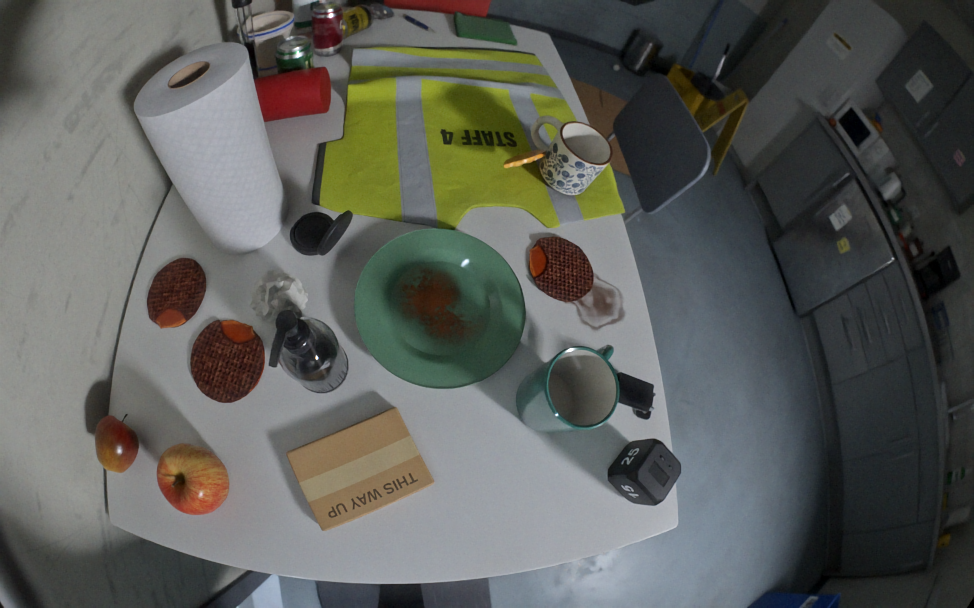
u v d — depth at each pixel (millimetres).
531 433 377
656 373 448
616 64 2396
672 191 737
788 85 1615
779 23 1788
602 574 915
